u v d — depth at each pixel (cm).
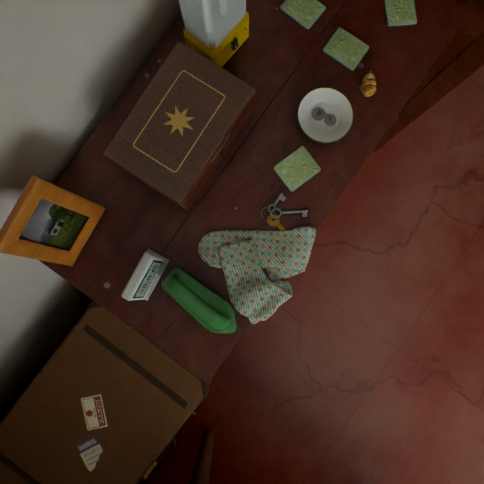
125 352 111.6
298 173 76.9
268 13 78.6
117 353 111.4
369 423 169.9
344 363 170.7
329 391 170.2
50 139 71.0
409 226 173.0
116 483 110.3
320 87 78.1
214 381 169.9
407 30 78.7
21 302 103.7
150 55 83.1
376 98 78.2
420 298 172.0
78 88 68.8
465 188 173.9
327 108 77.2
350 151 77.8
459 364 171.2
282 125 77.8
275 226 77.1
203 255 76.3
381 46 78.6
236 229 77.0
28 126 63.5
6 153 62.9
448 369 171.1
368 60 78.4
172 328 76.2
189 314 76.4
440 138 174.5
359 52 78.0
